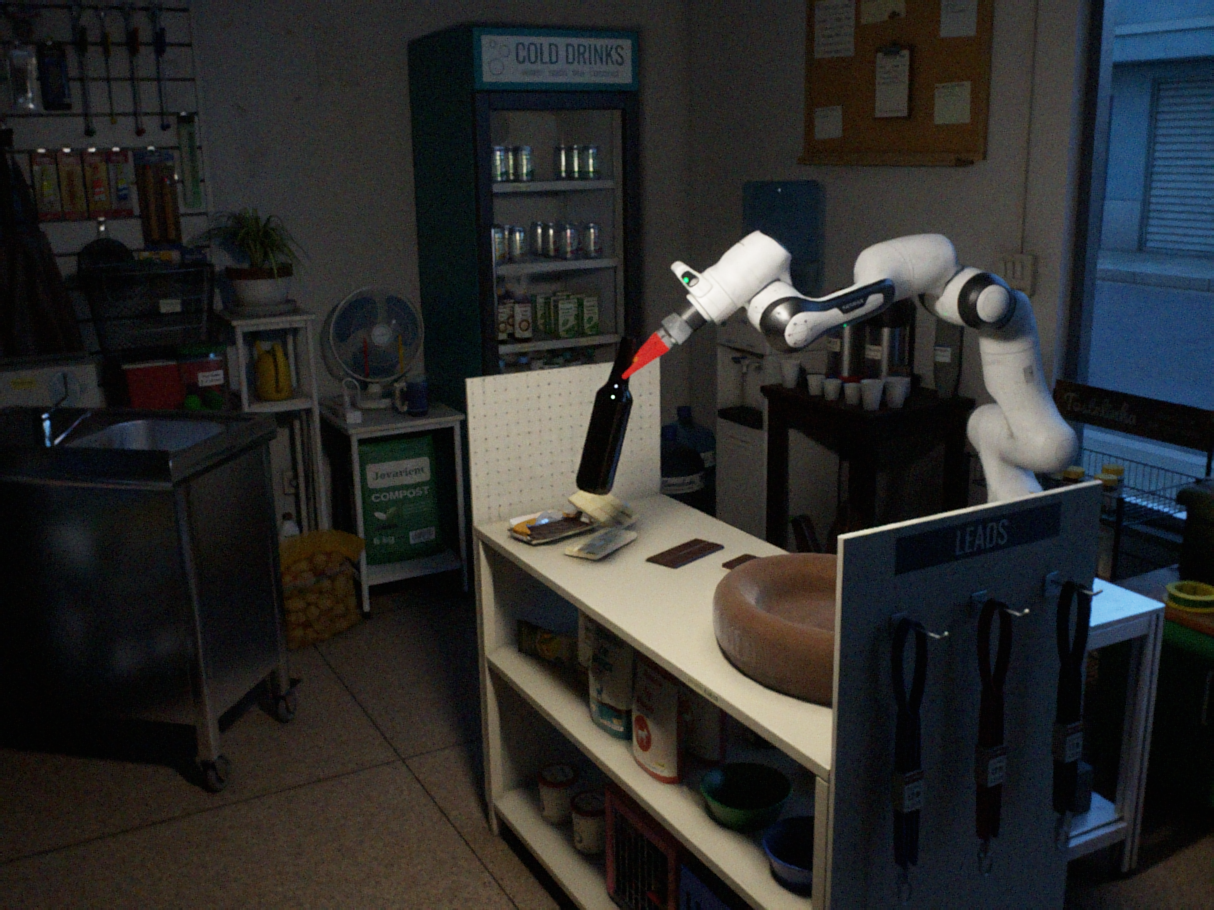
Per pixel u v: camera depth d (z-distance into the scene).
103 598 2.814
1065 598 1.615
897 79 3.750
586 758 2.837
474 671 3.582
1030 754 1.719
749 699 1.740
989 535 1.577
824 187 4.189
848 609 1.481
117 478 2.677
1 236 3.743
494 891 2.516
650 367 2.696
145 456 2.649
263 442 3.057
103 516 2.758
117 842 2.711
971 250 3.622
